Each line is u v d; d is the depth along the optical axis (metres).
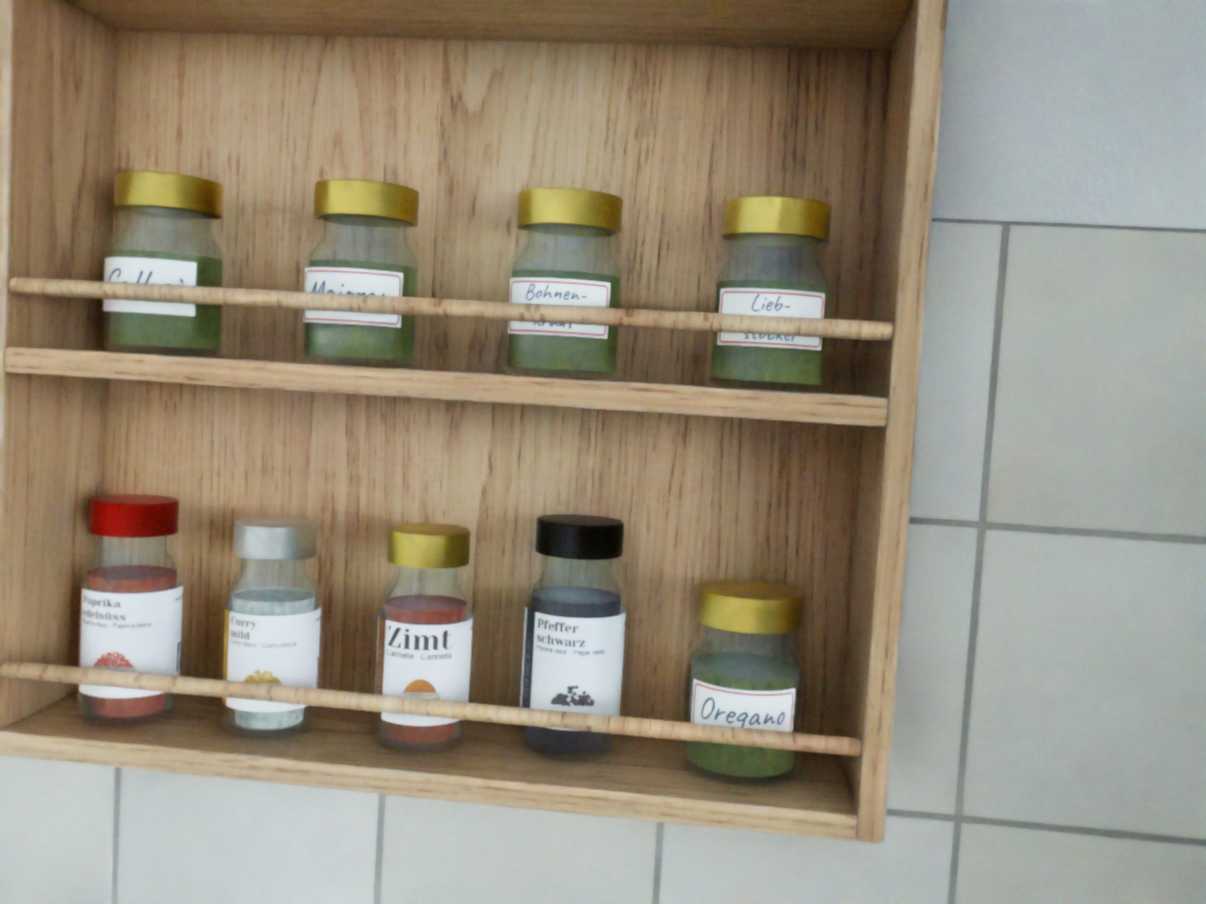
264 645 0.535
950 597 0.570
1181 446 0.553
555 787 0.502
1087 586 0.562
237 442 0.601
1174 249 0.548
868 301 0.560
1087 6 0.546
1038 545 0.564
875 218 0.557
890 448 0.476
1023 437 0.561
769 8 0.499
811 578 0.571
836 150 0.557
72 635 0.589
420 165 0.581
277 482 0.600
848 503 0.567
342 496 0.596
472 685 0.594
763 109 0.560
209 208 0.548
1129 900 0.569
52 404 0.559
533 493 0.584
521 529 0.586
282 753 0.523
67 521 0.578
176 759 0.521
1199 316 0.548
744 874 0.590
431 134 0.579
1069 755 0.568
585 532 0.528
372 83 0.581
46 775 0.632
